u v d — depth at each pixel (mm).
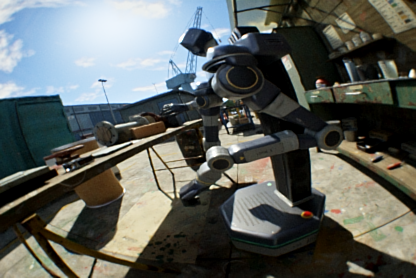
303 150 562
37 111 2087
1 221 97
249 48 297
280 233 471
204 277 465
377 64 695
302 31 1277
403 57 379
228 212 710
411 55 292
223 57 285
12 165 1474
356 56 889
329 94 967
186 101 7818
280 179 679
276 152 389
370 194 652
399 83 315
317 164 1335
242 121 4167
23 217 151
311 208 553
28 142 1838
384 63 378
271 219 573
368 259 240
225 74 303
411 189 328
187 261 601
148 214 1182
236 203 774
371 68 527
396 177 462
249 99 345
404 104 335
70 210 1401
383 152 740
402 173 454
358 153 890
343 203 708
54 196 247
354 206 635
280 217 567
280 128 534
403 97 326
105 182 1533
